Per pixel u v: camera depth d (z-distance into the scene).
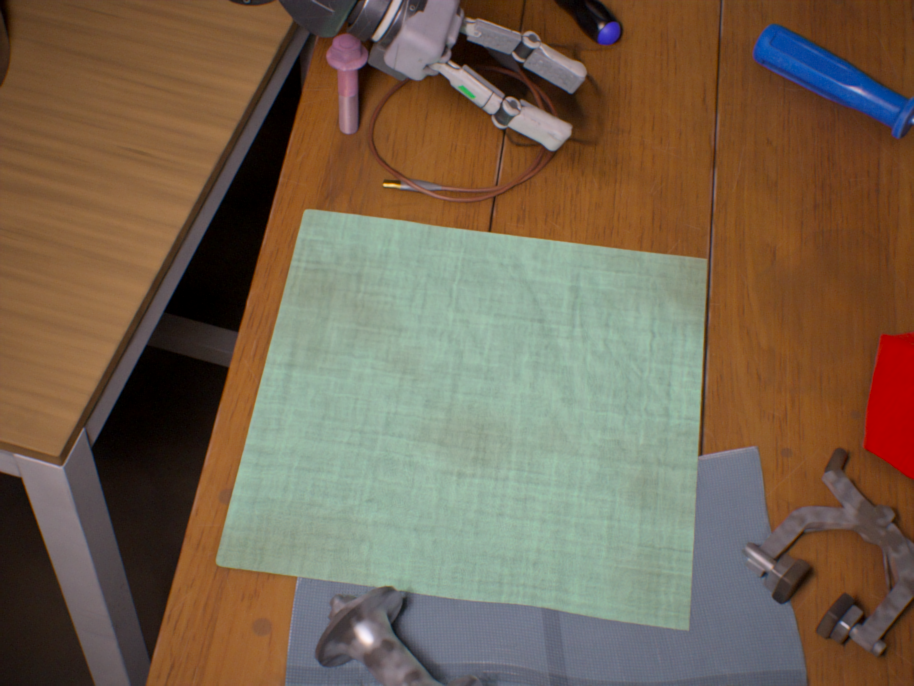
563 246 1.066
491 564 0.920
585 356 1.011
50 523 1.149
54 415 1.080
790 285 1.055
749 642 0.898
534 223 1.079
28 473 1.095
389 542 0.925
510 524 0.936
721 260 1.065
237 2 0.907
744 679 0.884
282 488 0.942
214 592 0.905
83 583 1.216
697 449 0.972
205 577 0.911
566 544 0.929
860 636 0.875
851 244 1.078
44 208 1.189
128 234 1.177
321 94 1.144
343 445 0.962
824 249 1.075
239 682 0.873
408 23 0.912
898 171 1.120
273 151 2.328
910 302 1.050
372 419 0.974
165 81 1.273
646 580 0.917
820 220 1.090
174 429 2.035
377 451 0.960
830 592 0.920
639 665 0.887
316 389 0.988
